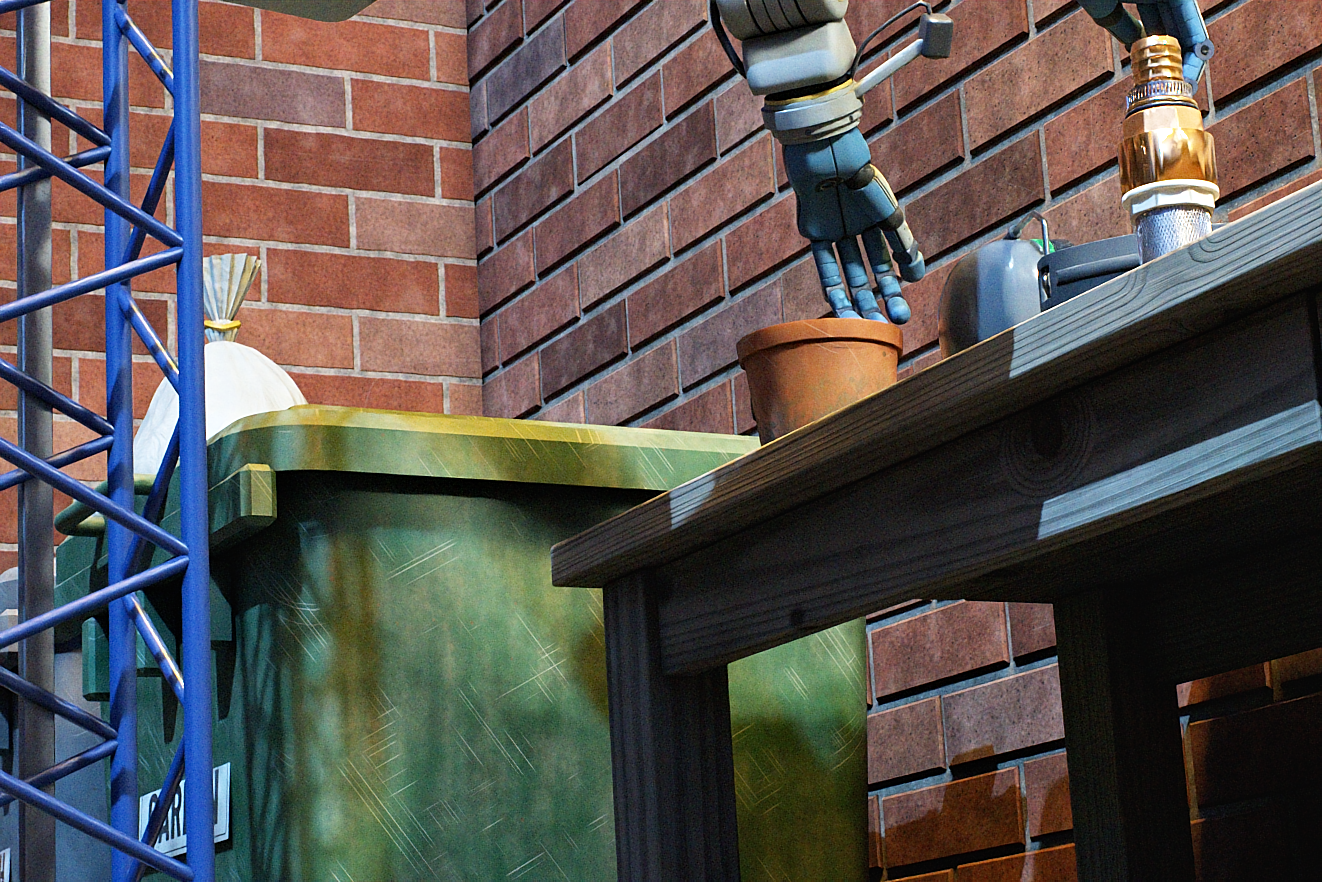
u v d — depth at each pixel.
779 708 2.115
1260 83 2.141
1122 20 1.642
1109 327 1.342
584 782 2.024
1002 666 2.402
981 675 2.430
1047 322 1.387
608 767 2.036
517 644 2.020
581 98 3.214
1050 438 1.444
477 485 2.029
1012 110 2.430
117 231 0.970
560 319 3.227
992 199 2.452
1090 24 2.335
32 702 0.917
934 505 1.537
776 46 1.789
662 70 3.033
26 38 0.971
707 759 1.815
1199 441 1.335
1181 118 1.373
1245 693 2.110
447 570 2.004
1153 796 1.970
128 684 0.934
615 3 3.145
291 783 1.939
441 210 3.448
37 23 0.975
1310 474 1.674
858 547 1.606
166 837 2.129
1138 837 1.956
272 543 1.973
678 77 2.999
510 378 3.341
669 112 3.013
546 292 3.266
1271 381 1.291
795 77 1.784
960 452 1.518
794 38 1.785
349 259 3.374
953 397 1.459
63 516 2.153
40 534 0.932
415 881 1.946
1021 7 2.427
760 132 2.839
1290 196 1.230
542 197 3.292
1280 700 2.079
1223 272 1.267
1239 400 1.311
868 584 1.594
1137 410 1.380
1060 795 2.311
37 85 0.969
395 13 3.484
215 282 2.774
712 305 2.909
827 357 1.718
